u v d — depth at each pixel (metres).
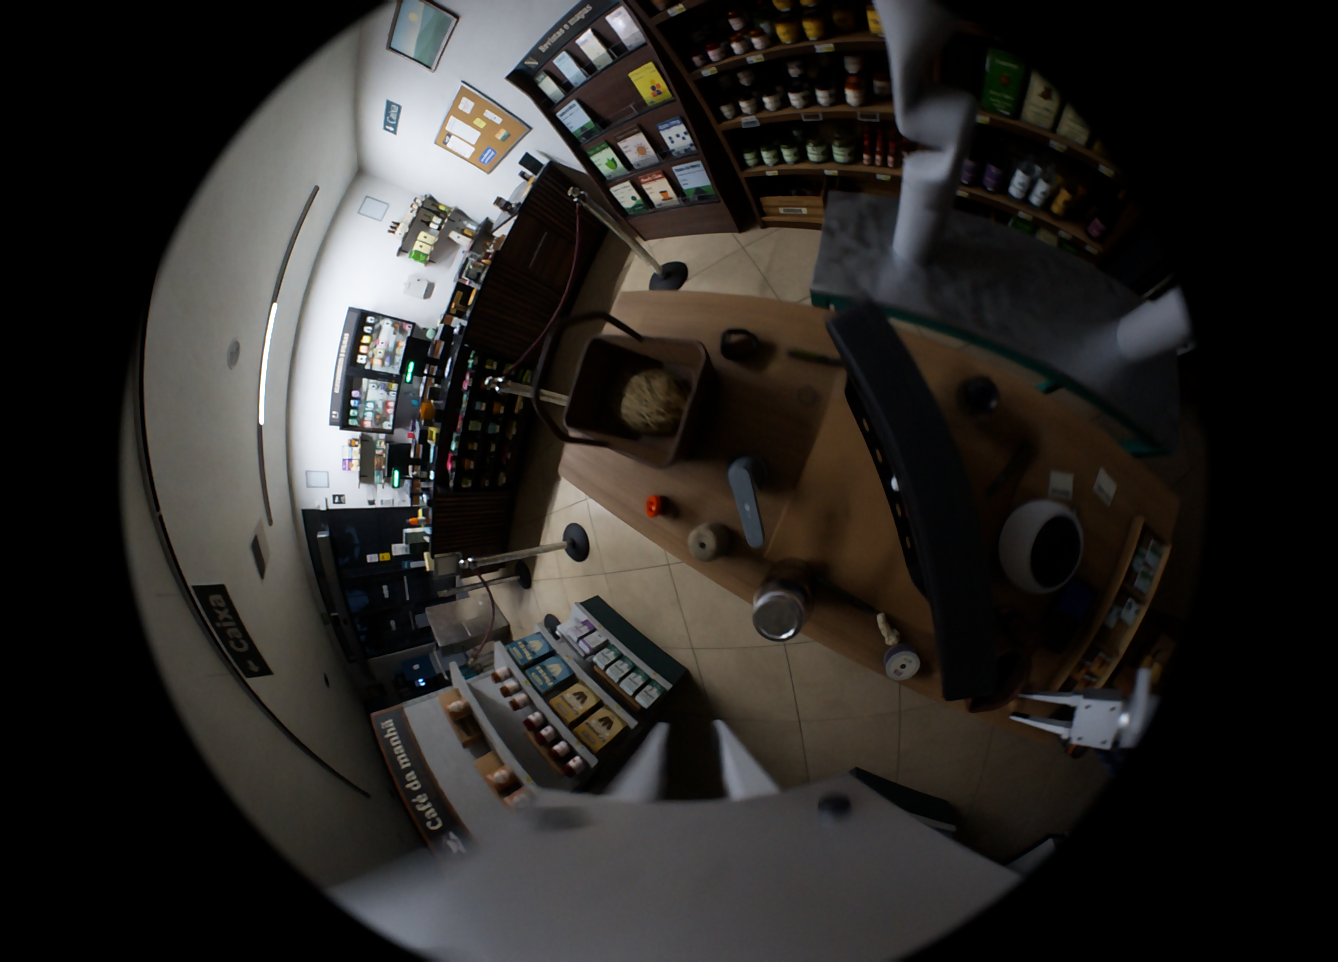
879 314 0.148
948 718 0.645
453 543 2.194
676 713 1.562
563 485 2.217
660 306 0.659
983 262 0.225
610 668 1.349
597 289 2.117
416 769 0.510
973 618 0.106
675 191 1.252
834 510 0.439
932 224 0.212
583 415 0.711
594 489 0.763
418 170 1.137
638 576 1.766
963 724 0.579
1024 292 0.184
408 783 0.426
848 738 0.936
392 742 0.550
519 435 2.432
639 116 0.736
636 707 1.223
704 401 0.536
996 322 0.235
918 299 0.319
